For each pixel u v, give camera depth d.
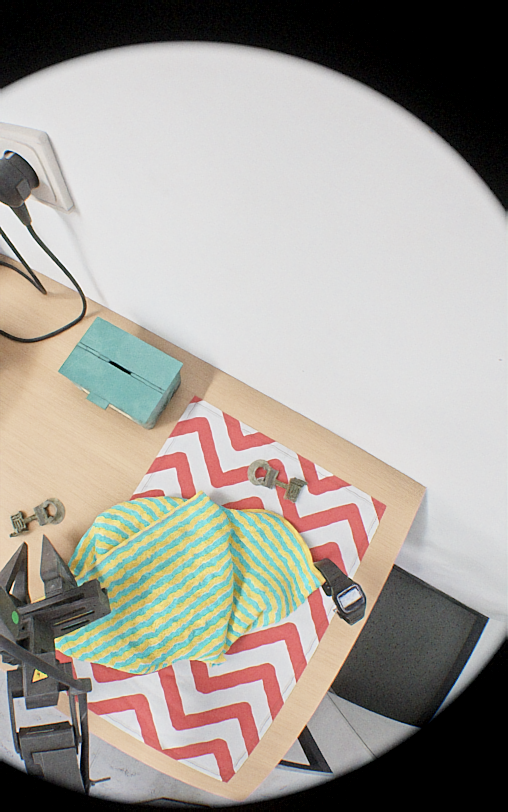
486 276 0.150
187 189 0.215
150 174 0.218
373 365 0.274
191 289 0.326
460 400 0.246
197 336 0.413
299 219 0.191
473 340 0.191
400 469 0.427
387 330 0.230
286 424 0.446
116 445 0.443
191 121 0.166
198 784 0.347
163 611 0.345
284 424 0.446
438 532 0.566
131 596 0.355
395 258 0.177
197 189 0.210
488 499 0.352
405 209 0.148
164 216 0.251
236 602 0.379
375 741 0.761
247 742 0.359
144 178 0.224
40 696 0.240
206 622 0.352
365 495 0.424
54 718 0.497
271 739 0.360
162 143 0.189
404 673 1.141
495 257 0.138
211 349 0.424
